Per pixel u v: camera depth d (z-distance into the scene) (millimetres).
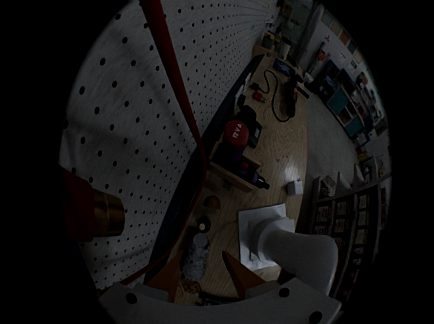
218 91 288
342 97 1449
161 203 219
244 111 382
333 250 82
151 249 216
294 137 474
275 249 208
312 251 109
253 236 314
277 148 445
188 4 50
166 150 176
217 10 90
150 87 89
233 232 347
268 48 372
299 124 504
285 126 485
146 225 175
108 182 72
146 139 119
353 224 441
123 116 71
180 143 216
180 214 291
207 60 163
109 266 66
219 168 322
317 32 911
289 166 428
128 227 119
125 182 101
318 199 1169
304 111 546
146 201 159
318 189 1240
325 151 1628
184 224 330
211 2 68
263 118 481
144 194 149
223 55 204
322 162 1543
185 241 325
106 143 59
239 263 94
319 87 1899
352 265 300
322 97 2271
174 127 173
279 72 623
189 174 285
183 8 51
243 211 360
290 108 447
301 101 572
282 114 505
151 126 119
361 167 1850
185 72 131
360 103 1131
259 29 321
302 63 2010
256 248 270
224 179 376
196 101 205
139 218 147
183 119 190
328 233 755
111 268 69
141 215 152
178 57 102
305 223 1237
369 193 352
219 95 310
